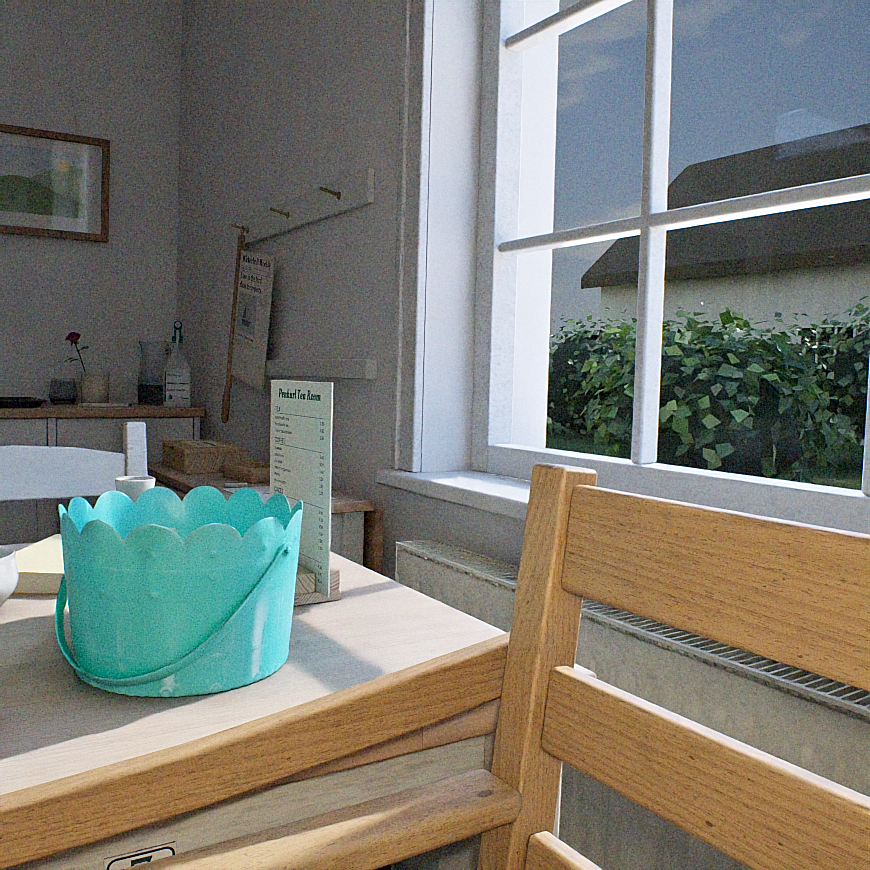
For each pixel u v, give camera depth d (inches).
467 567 48.00
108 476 47.33
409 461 60.63
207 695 22.94
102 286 108.53
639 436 49.17
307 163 76.82
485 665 19.71
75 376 107.54
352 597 33.62
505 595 44.92
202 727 20.84
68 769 18.30
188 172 108.76
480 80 61.01
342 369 68.80
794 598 13.86
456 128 60.18
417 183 59.11
